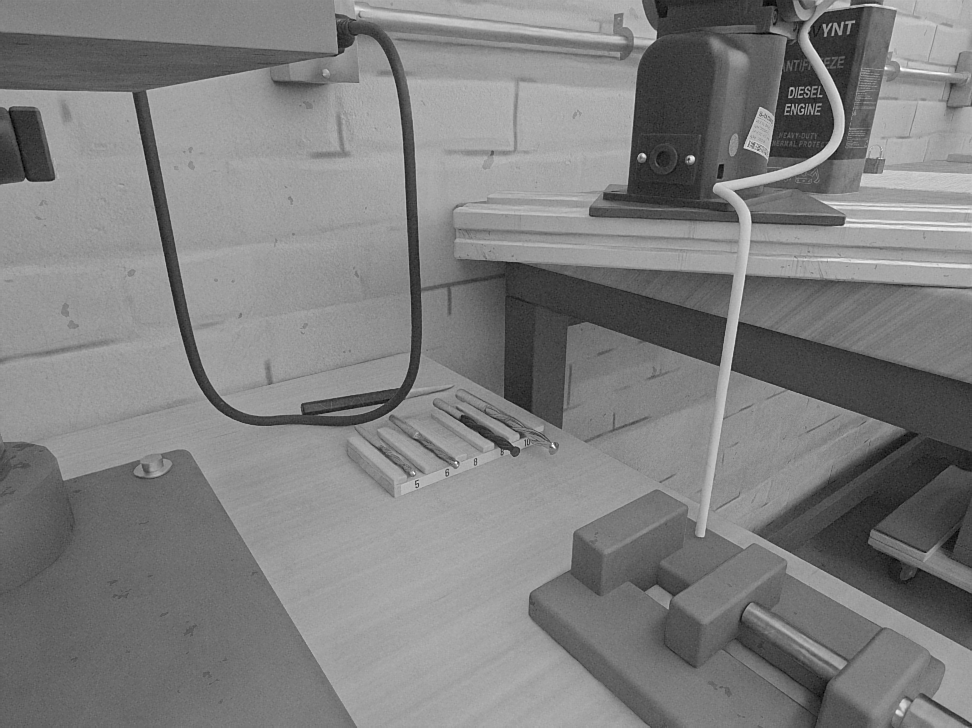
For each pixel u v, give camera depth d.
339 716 0.218
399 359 0.639
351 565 0.343
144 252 0.487
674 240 0.348
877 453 1.693
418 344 0.460
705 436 1.102
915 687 0.231
